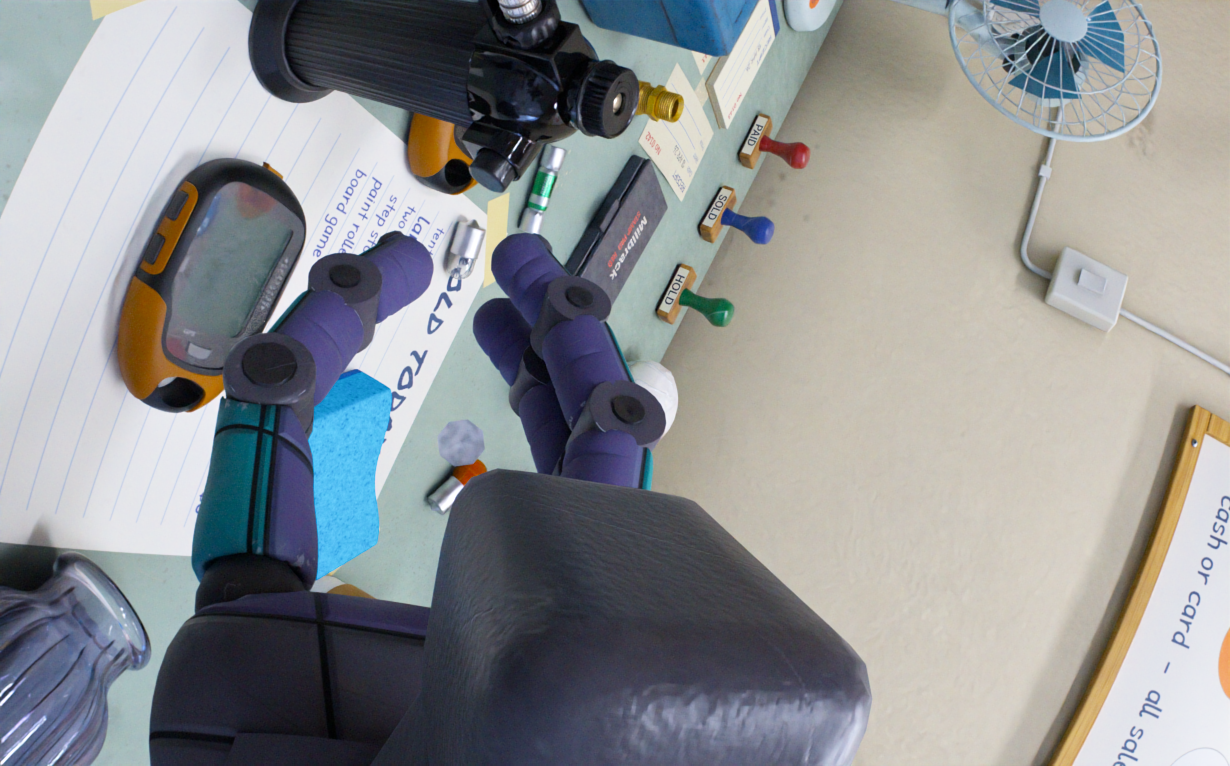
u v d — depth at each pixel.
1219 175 0.662
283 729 0.061
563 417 0.122
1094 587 0.613
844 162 0.799
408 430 0.435
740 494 0.739
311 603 0.073
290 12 0.231
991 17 0.777
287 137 0.272
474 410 0.494
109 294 0.228
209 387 0.263
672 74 0.534
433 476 0.482
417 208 0.362
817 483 0.721
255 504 0.083
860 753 0.639
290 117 0.269
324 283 0.112
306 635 0.068
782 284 0.783
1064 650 0.607
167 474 0.283
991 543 0.656
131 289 0.228
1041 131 0.569
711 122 0.636
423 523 0.494
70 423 0.230
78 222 0.205
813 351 0.755
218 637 0.067
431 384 0.438
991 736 0.606
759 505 0.731
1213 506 0.583
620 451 0.100
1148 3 0.735
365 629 0.071
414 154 0.330
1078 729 0.567
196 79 0.223
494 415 0.520
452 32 0.205
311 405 0.103
